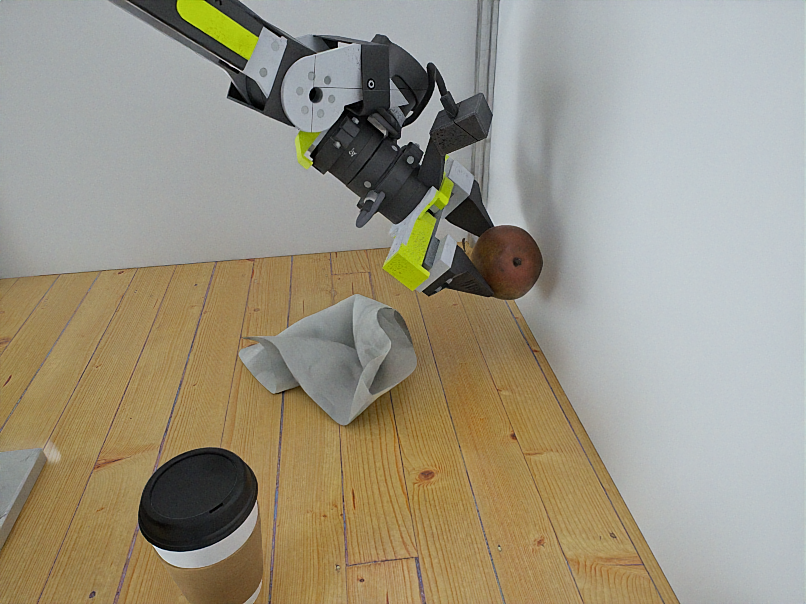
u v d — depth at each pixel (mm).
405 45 658
